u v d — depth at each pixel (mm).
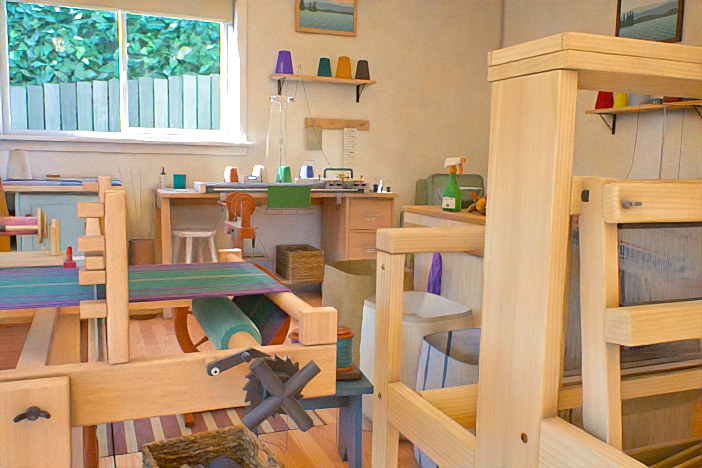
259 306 927
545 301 840
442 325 2099
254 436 1662
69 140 3846
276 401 626
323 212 4495
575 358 1013
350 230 4114
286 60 4198
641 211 798
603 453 756
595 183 816
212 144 4170
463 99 4891
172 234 4185
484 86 4948
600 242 811
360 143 4612
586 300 836
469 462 1021
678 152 3499
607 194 794
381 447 1337
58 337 1079
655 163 3643
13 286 811
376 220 4174
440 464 1108
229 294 796
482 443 985
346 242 4113
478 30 4870
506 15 4900
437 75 4783
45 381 589
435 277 2563
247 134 4294
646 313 776
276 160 4391
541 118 838
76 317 1086
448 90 4833
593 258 823
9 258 1526
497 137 929
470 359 2106
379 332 1332
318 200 4494
